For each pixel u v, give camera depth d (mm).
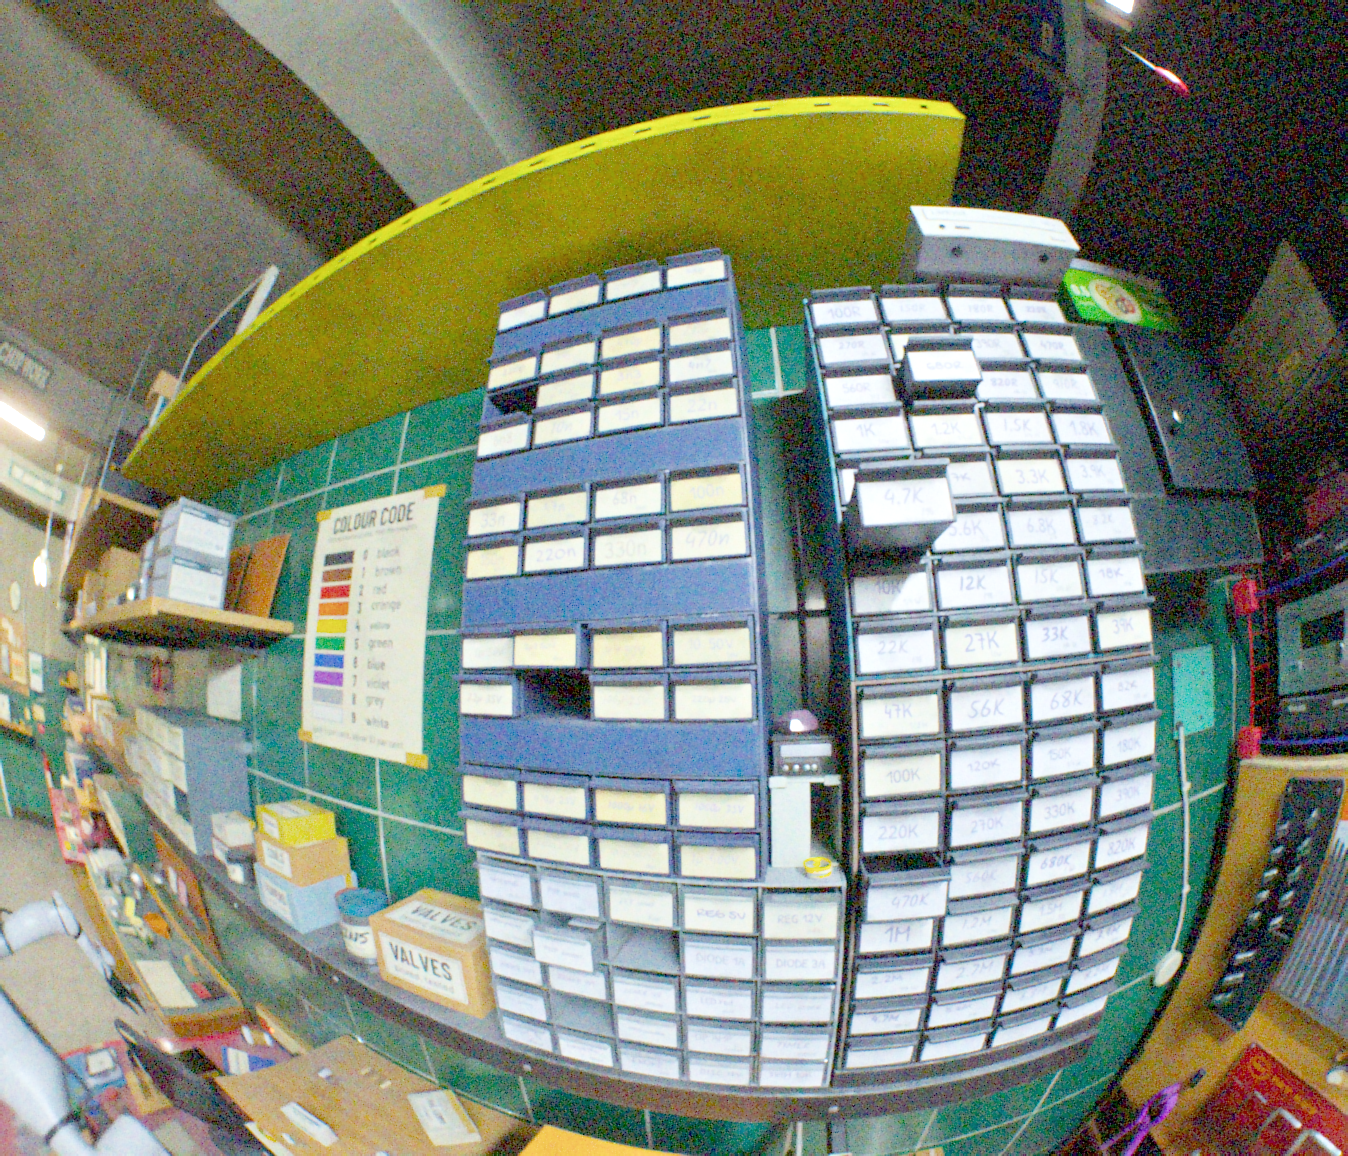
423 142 514
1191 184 153
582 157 317
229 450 697
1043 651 290
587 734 363
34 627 1101
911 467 258
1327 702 123
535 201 360
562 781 344
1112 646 275
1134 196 250
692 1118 394
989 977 249
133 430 1106
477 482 434
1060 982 229
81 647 1592
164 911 779
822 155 314
